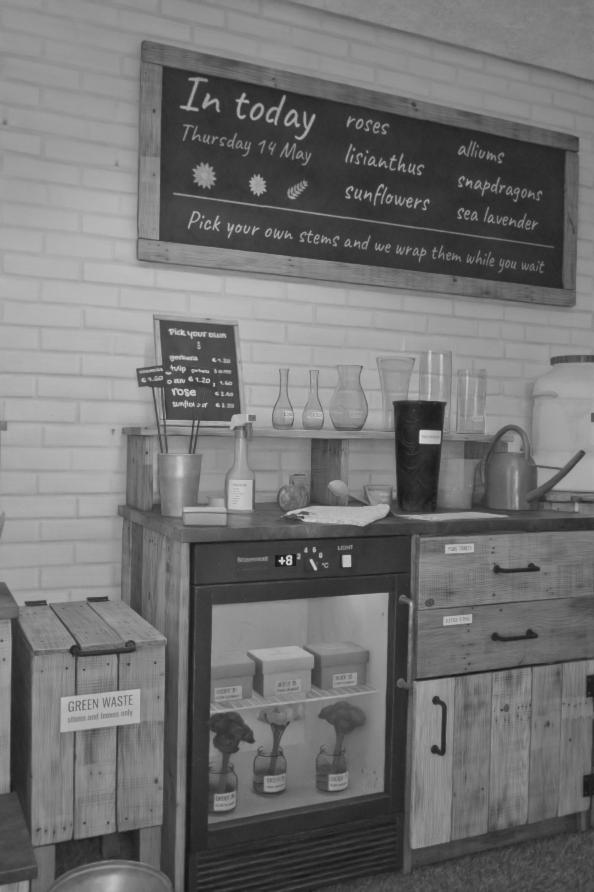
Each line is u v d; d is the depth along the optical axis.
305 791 2.077
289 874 1.871
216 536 1.762
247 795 2.047
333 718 2.021
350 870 1.935
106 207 2.247
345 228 2.533
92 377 2.244
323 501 2.413
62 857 2.054
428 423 2.225
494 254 2.769
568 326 2.929
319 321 2.520
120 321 2.269
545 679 2.150
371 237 2.572
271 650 2.032
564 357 2.661
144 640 1.691
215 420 2.206
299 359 2.497
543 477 2.663
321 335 2.524
